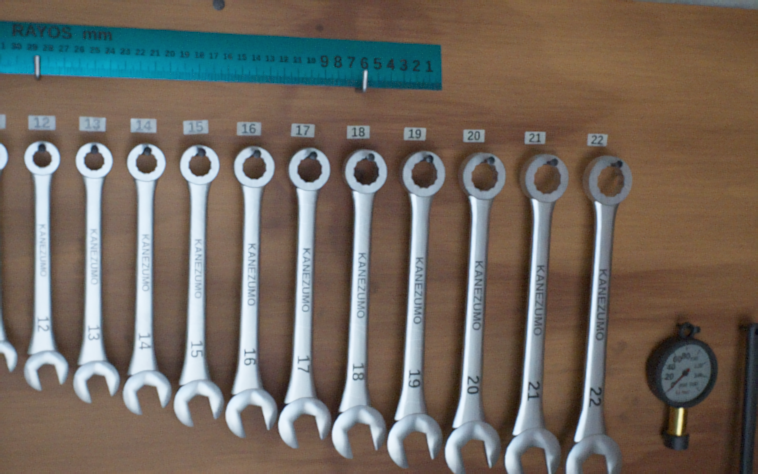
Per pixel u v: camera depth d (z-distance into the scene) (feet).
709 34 2.870
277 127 2.564
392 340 2.754
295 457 2.732
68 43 2.371
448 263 2.762
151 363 2.483
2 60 2.328
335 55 2.557
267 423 2.583
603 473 3.023
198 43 2.459
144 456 2.612
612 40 2.787
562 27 2.738
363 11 2.575
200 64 2.458
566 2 2.729
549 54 2.741
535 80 2.742
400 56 2.607
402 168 2.596
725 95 2.919
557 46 2.744
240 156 2.468
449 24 2.646
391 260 2.713
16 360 2.393
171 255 2.543
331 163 2.620
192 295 2.488
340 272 2.678
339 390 2.735
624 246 2.910
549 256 2.751
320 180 2.532
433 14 2.629
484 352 2.840
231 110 2.523
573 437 2.855
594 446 2.859
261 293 2.626
